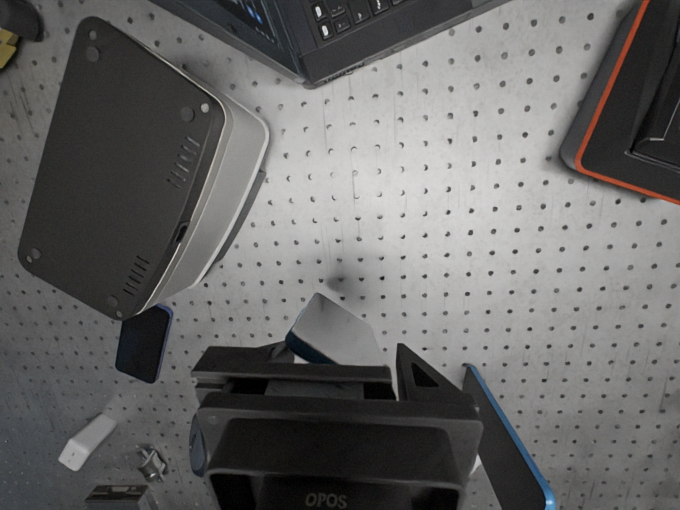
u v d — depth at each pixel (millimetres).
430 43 273
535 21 262
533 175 296
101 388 426
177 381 413
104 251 230
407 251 329
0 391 447
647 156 224
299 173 316
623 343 335
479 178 301
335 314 258
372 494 86
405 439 95
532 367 354
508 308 336
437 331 352
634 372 343
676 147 206
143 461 430
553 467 391
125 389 422
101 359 411
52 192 223
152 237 222
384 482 85
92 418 444
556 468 391
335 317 247
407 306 347
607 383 350
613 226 304
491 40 268
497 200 305
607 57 256
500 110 289
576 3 254
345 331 224
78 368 419
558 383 356
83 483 488
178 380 408
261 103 301
